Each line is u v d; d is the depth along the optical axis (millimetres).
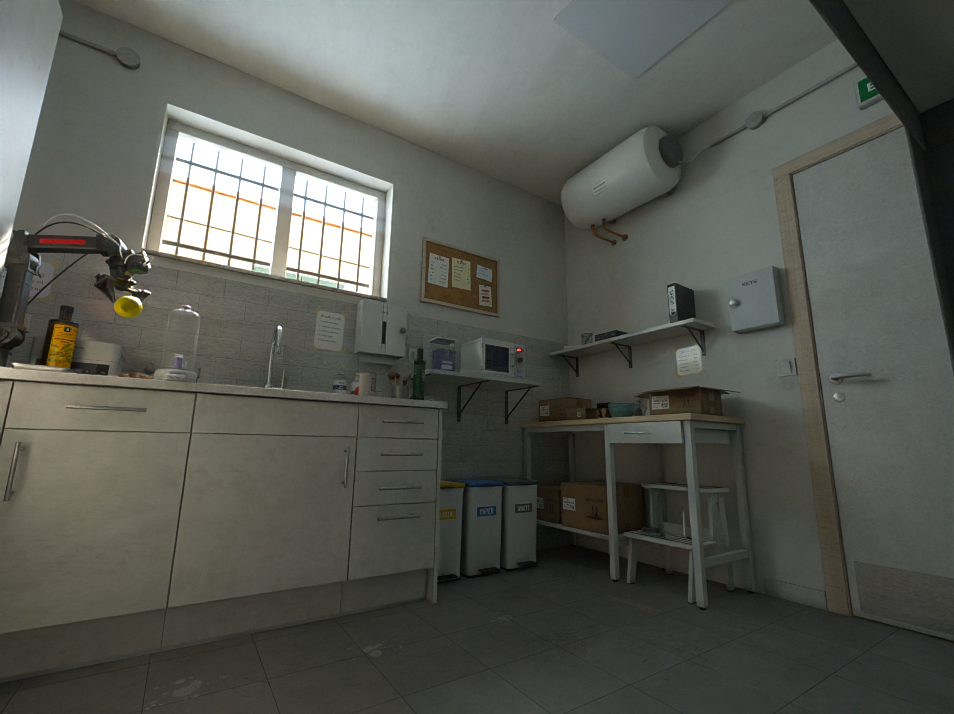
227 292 2201
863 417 1921
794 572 2063
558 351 3259
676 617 1839
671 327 2518
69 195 1923
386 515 1906
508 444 3019
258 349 2240
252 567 1603
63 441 1376
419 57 2314
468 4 2033
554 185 3425
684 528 2274
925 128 358
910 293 1842
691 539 2179
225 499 1589
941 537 1685
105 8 2076
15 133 1267
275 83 2494
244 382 2182
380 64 2360
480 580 2312
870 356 1926
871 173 2000
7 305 1420
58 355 1564
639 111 2663
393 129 2843
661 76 2411
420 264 2860
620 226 3195
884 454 1850
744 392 2344
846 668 1426
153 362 1892
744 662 1457
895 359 1856
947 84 333
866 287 1966
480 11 2065
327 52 2292
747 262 2412
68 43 2004
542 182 3388
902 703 1231
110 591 1382
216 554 1549
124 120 2078
